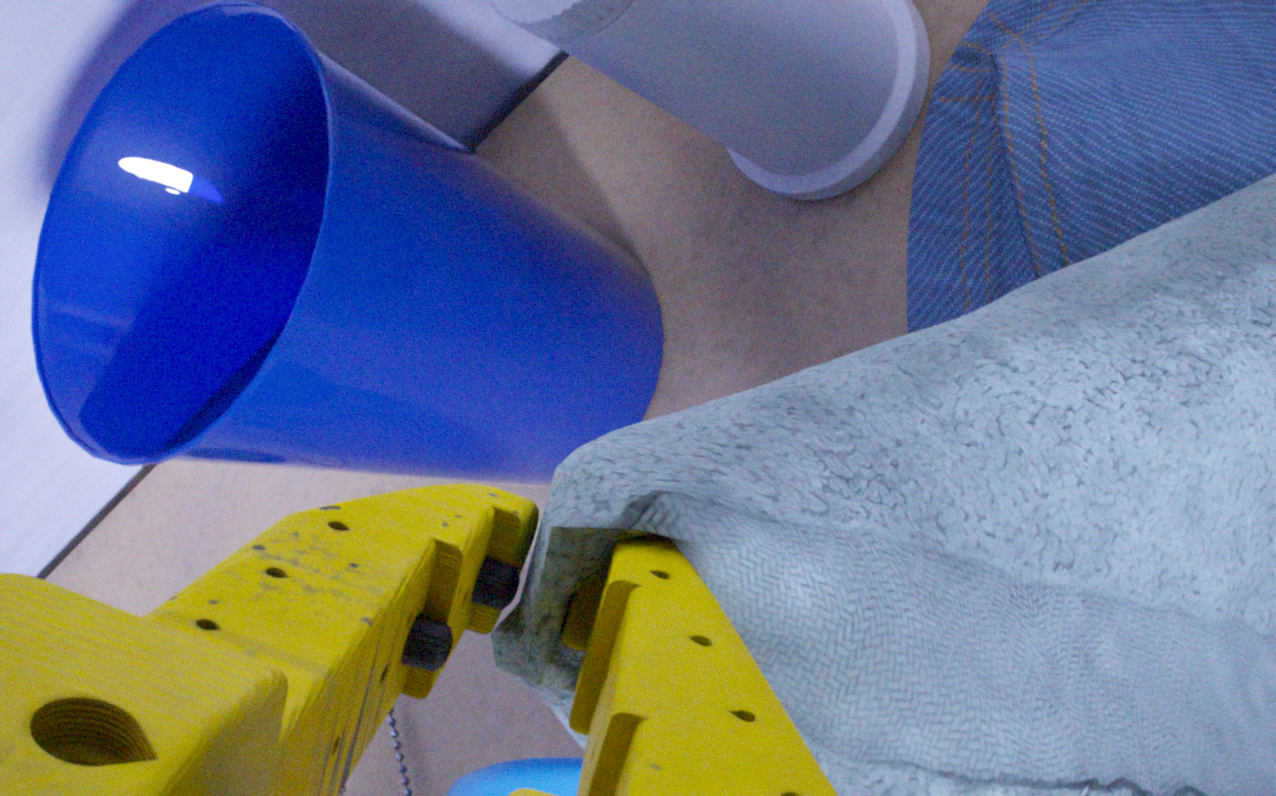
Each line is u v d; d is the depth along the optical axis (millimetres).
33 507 597
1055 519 203
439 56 510
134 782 94
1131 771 198
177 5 466
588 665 159
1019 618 193
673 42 399
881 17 438
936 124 435
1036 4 424
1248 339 233
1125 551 212
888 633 176
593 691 160
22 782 92
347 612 141
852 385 195
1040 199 369
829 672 174
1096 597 206
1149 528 215
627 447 173
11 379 549
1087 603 205
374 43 498
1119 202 364
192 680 106
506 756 476
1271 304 241
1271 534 233
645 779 130
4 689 98
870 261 440
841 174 443
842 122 434
